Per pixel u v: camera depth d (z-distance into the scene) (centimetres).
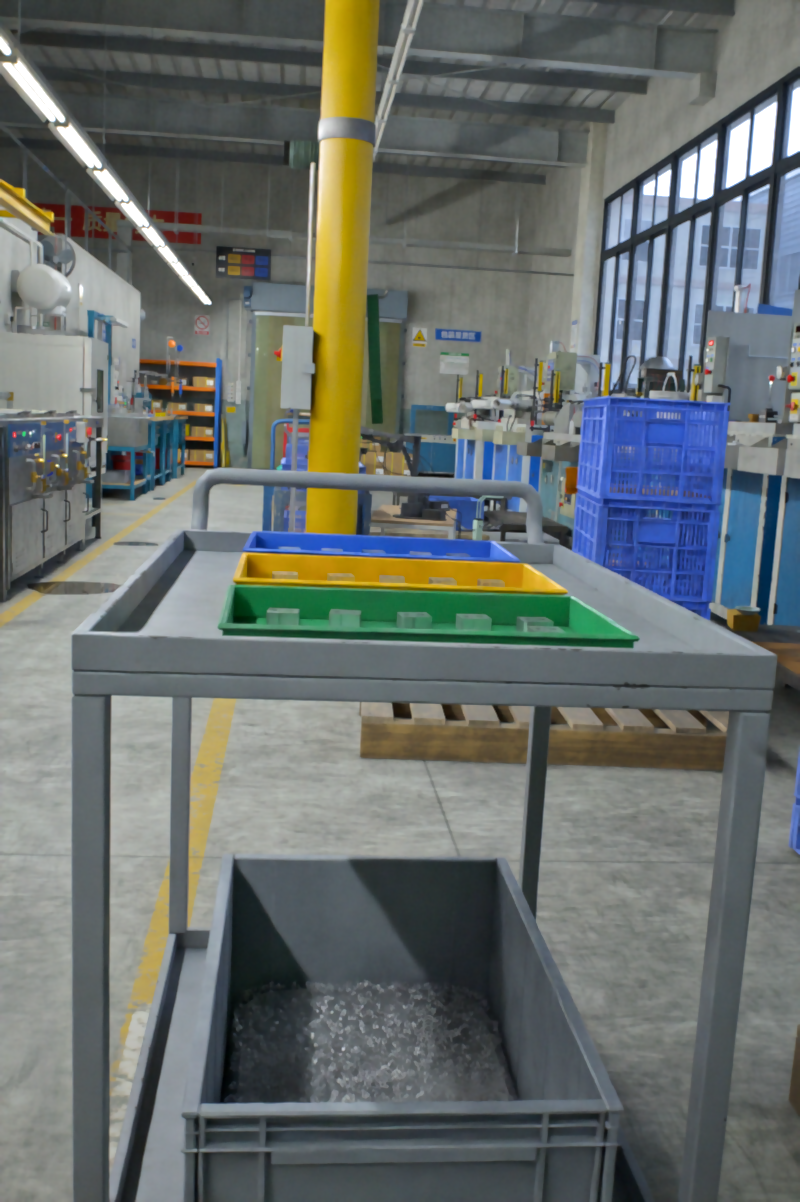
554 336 1736.8
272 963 159.5
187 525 971.2
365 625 113.8
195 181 1851.8
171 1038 152.4
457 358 1939.0
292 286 1855.3
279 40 1050.9
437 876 159.8
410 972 161.8
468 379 1947.0
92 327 1149.1
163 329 1885.3
